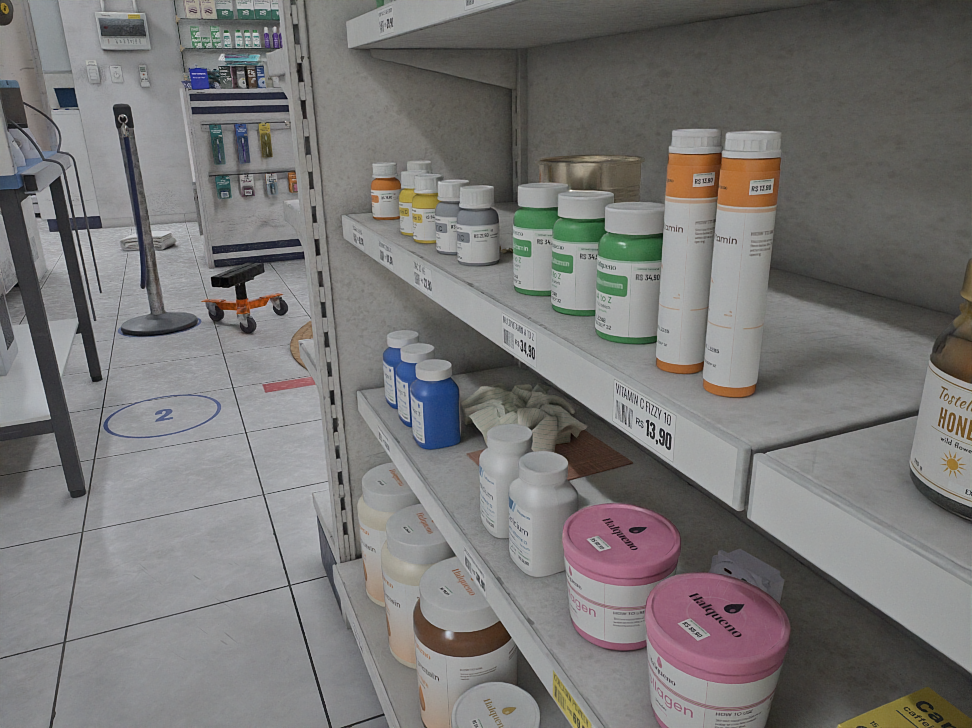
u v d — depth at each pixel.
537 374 1.292
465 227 0.759
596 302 0.534
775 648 0.512
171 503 1.836
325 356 1.206
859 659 0.631
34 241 4.040
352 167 1.135
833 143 0.653
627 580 0.610
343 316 1.201
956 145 0.553
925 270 0.591
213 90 4.165
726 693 0.513
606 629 0.637
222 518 1.765
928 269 0.588
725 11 0.686
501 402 1.109
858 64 0.618
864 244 0.639
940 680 0.607
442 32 0.840
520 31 0.849
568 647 0.652
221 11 5.633
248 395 2.504
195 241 5.329
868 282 0.642
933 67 0.560
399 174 1.166
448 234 0.821
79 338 3.159
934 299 0.587
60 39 5.534
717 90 0.777
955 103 0.549
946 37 0.547
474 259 0.767
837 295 0.633
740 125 0.754
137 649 1.346
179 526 1.736
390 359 1.137
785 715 0.576
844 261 0.661
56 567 1.591
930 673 0.615
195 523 1.746
